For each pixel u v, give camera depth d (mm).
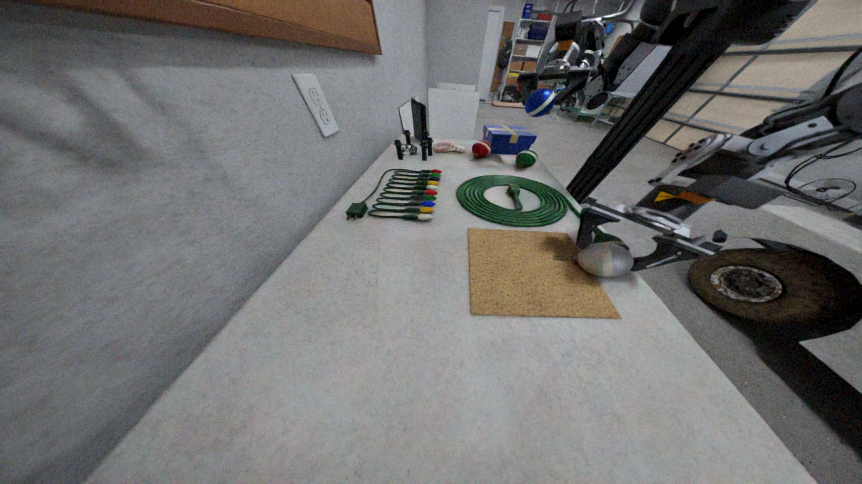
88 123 139
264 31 236
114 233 154
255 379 180
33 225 124
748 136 234
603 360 212
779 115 2453
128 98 155
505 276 285
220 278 230
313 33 313
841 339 655
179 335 198
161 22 159
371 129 606
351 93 477
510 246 335
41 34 122
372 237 333
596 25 411
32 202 123
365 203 381
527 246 338
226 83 220
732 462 160
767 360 843
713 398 193
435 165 591
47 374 132
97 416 153
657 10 392
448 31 1360
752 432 175
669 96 411
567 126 4498
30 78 119
